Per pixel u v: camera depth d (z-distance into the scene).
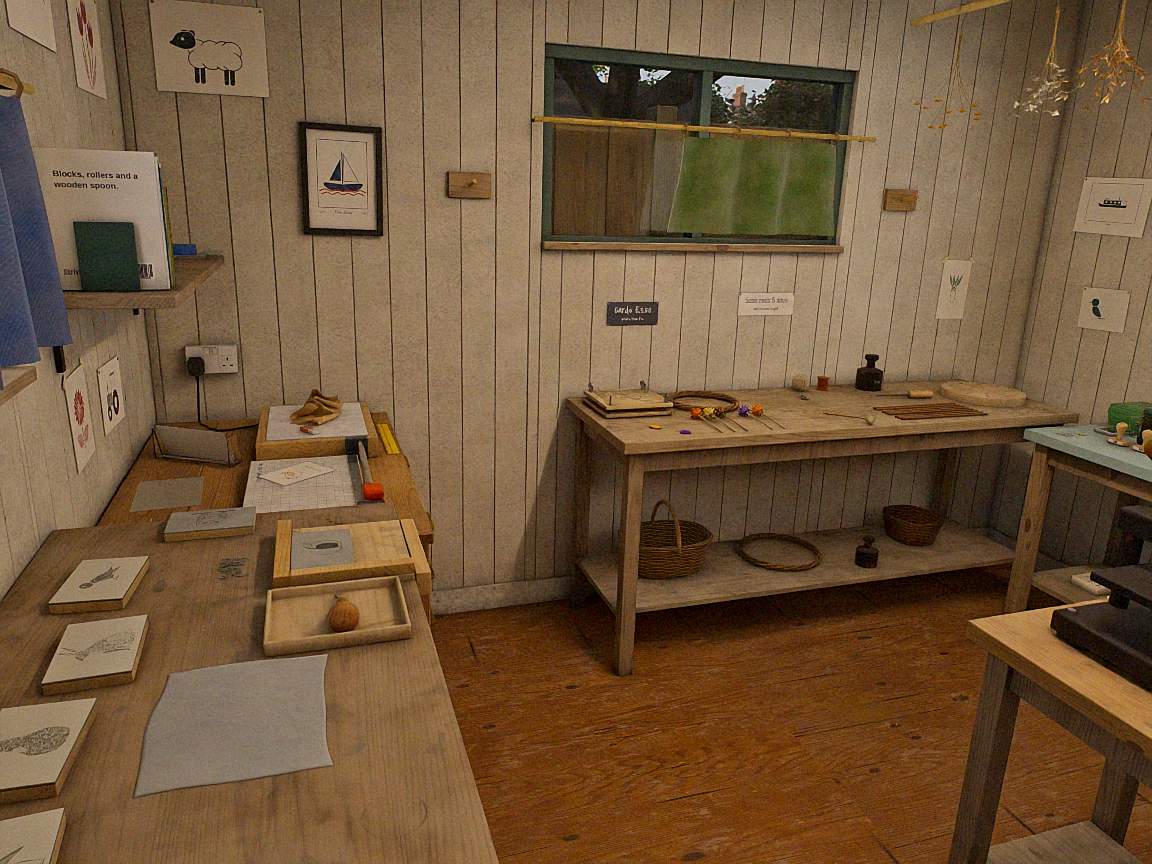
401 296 2.687
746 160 2.883
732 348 3.122
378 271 2.643
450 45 2.528
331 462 2.122
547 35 2.608
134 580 1.282
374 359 2.715
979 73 3.131
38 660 1.089
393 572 1.333
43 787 0.842
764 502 3.362
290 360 2.633
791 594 3.276
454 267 2.715
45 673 1.060
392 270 2.656
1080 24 3.210
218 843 0.794
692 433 2.541
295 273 2.567
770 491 3.357
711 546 3.180
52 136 1.646
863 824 2.067
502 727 2.401
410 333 2.729
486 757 2.271
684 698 2.568
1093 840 1.747
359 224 2.581
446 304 2.740
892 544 3.252
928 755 2.336
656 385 3.064
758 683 2.661
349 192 2.547
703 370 3.109
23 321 1.124
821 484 3.428
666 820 2.060
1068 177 3.298
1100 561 3.258
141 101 2.318
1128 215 3.065
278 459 2.189
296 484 1.956
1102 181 3.156
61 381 1.611
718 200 2.841
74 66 1.843
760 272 3.071
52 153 1.470
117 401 2.049
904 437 2.786
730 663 2.771
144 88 2.312
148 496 1.931
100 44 2.105
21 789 0.837
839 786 2.200
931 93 3.090
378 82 2.493
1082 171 3.238
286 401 2.664
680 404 2.813
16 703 0.998
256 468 2.059
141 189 1.528
